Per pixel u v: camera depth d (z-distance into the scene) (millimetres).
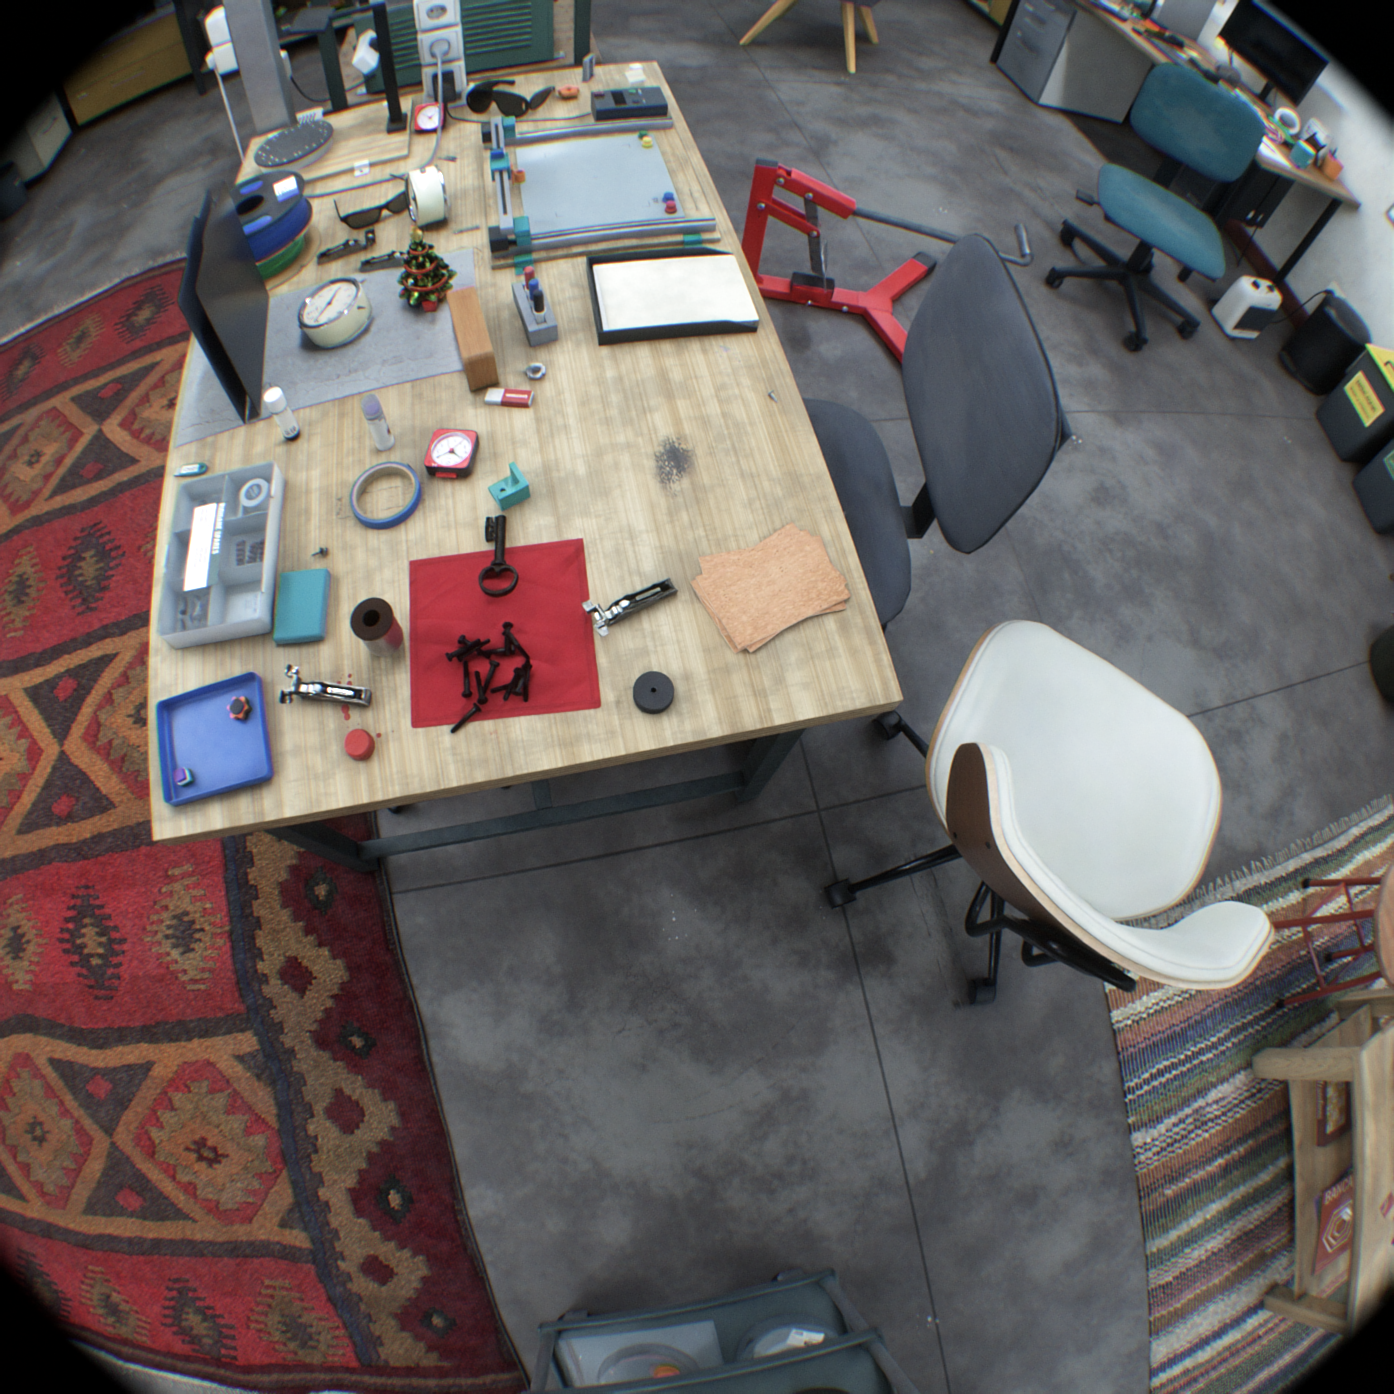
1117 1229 1416
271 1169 1316
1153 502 2012
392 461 987
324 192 1162
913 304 2143
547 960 1530
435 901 1542
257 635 900
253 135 2292
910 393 1195
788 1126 1467
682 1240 1373
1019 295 896
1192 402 2172
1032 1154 1472
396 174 1182
